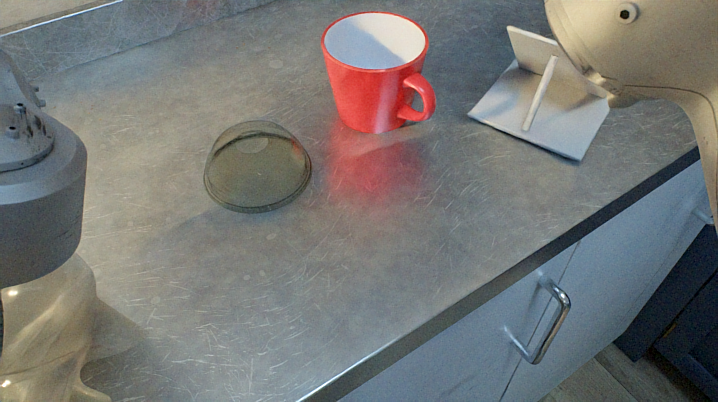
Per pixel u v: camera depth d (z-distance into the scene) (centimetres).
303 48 64.0
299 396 36.6
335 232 45.9
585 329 90.9
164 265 43.6
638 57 16.2
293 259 44.0
